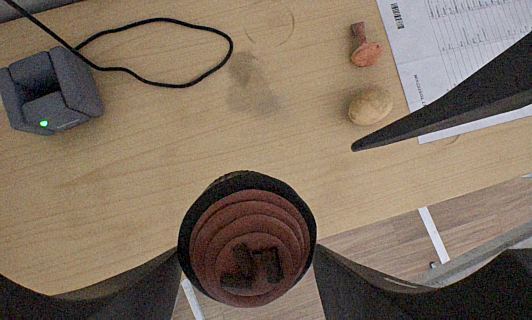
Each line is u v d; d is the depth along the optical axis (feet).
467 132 1.223
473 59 1.248
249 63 1.226
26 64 1.004
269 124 1.206
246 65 1.225
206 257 0.389
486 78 0.271
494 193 4.059
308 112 1.214
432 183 1.201
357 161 1.202
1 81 0.997
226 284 0.365
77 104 1.008
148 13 1.234
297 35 1.241
